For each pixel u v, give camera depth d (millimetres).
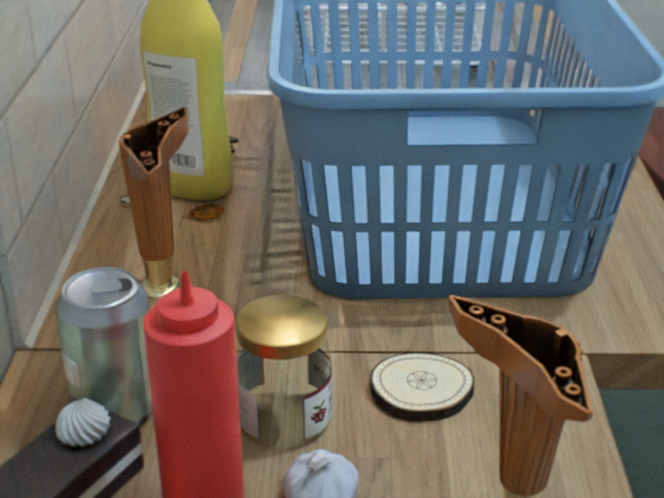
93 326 733
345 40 1545
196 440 657
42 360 867
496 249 916
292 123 855
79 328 735
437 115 1286
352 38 1246
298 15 1212
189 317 623
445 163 860
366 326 910
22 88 872
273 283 969
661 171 2115
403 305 938
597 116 836
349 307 935
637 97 821
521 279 937
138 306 749
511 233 1041
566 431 792
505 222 898
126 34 1281
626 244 1030
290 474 703
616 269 990
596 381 893
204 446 661
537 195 882
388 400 807
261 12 1656
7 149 835
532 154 857
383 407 811
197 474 671
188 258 1006
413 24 1241
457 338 894
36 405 817
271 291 957
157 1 1014
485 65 1263
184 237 1041
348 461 715
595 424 799
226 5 1665
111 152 1197
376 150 851
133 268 991
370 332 902
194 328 626
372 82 1268
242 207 1094
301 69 1207
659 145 2221
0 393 830
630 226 1061
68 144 1017
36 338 894
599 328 907
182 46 1019
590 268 943
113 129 1213
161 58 1033
